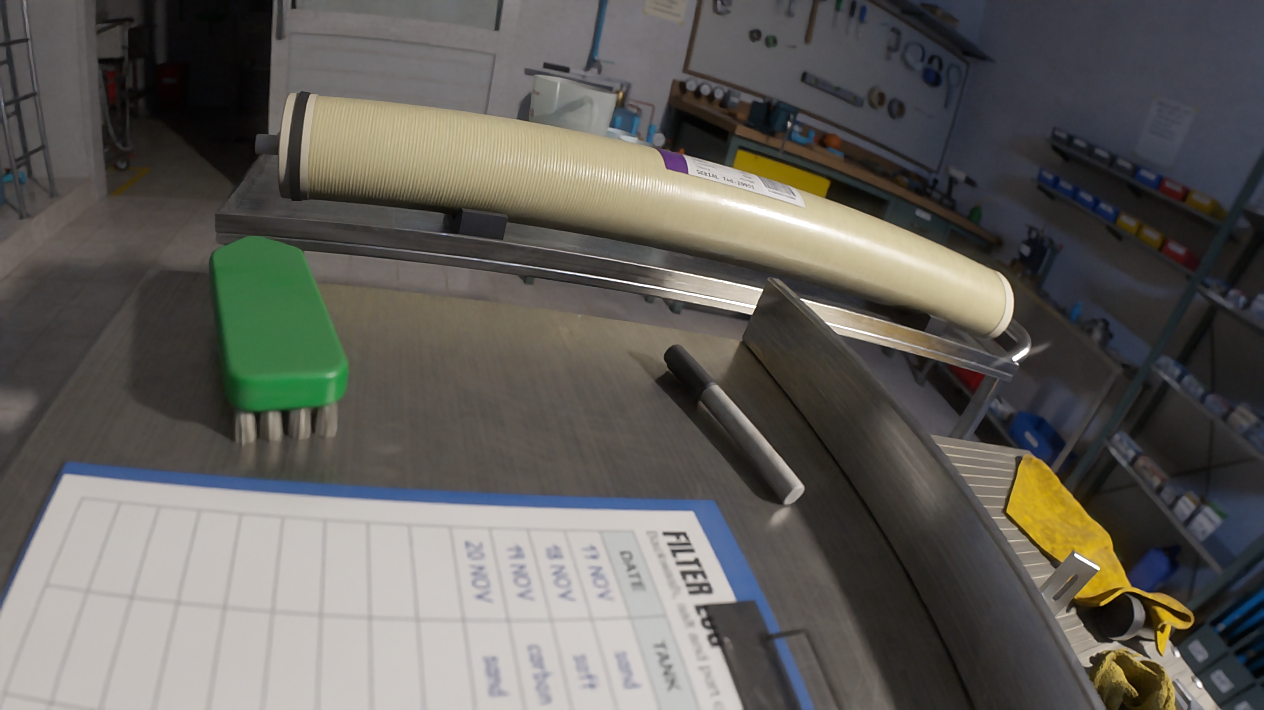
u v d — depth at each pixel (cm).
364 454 28.1
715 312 246.9
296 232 48.8
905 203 190.6
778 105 170.8
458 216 50.3
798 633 18.5
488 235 49.4
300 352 26.7
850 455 28.5
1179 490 71.2
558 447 29.5
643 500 26.2
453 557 22.9
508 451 29.0
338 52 243.2
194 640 19.2
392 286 235.5
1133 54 75.0
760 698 17.3
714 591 21.7
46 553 21.3
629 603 21.3
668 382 35.5
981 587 16.9
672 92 236.6
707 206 46.0
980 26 163.7
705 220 46.6
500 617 20.7
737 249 48.2
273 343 27.1
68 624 19.0
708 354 39.2
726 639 19.5
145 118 494.9
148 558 21.8
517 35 233.7
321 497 25.1
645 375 35.9
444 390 32.8
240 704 17.4
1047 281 153.9
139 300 38.7
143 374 32.0
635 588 21.9
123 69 501.3
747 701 17.3
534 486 27.1
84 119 270.9
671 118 242.1
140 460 26.6
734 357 39.3
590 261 47.8
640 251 55.5
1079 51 103.2
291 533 23.4
